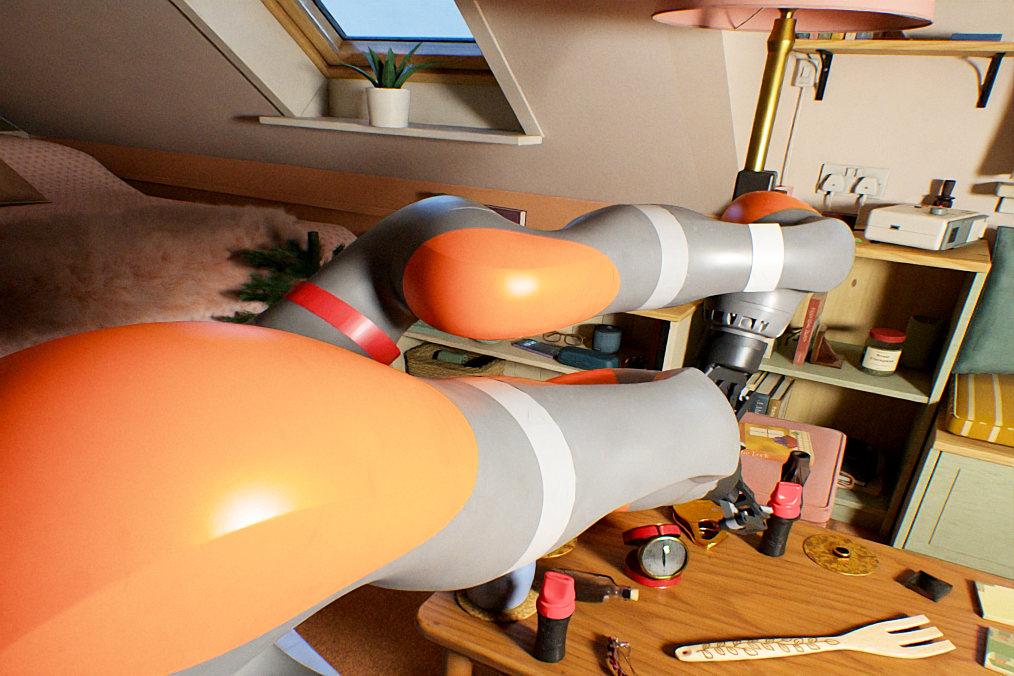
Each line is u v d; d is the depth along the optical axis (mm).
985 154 1685
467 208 667
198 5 1858
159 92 2421
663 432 452
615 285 691
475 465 299
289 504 193
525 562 388
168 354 199
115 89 2518
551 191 2165
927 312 1858
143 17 1986
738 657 762
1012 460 1447
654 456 443
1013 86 1615
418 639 1400
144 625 179
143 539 171
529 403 397
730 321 852
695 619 826
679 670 751
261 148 2587
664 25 1372
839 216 1711
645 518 1018
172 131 2715
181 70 2214
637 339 2209
